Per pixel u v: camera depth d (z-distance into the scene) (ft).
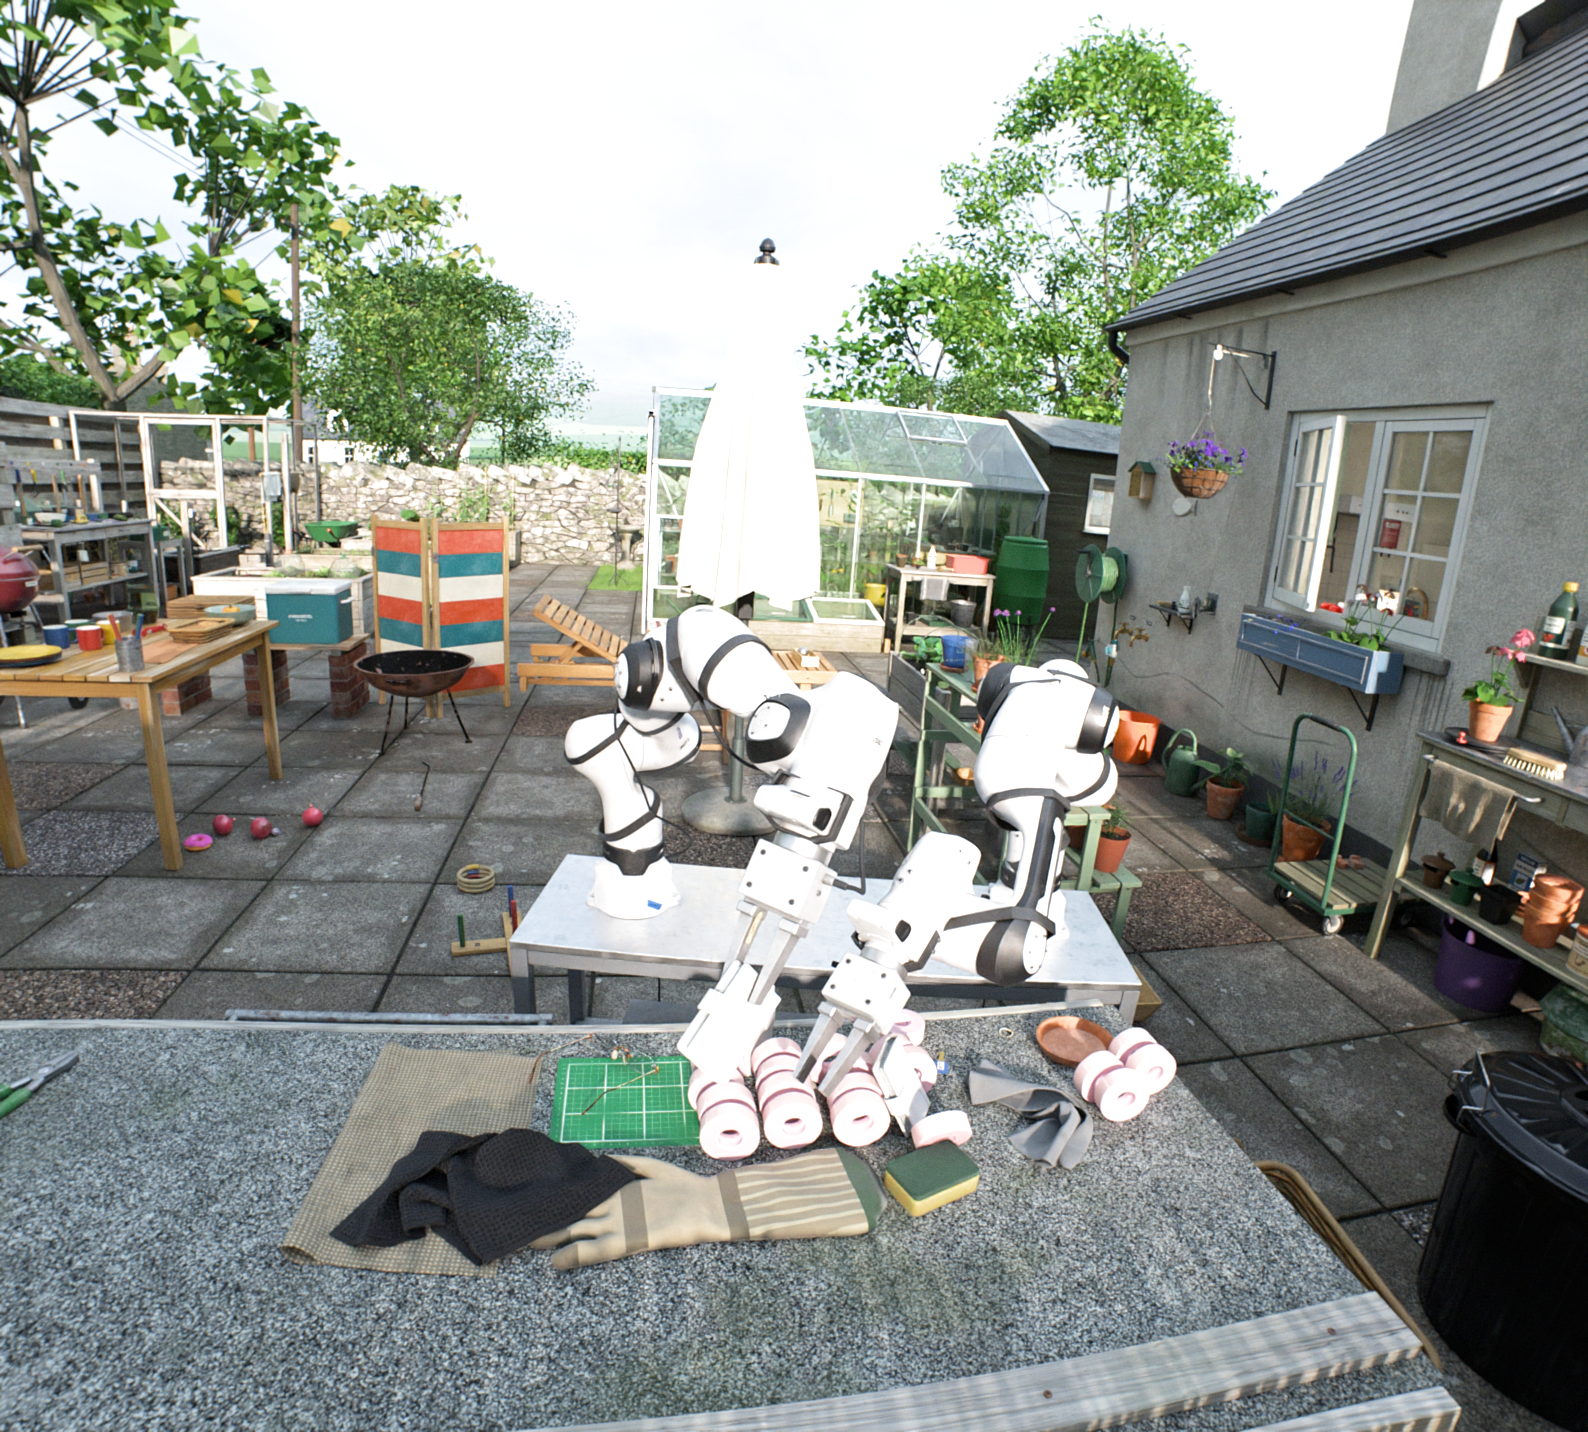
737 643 3.681
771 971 2.804
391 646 16.134
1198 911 10.536
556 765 14.032
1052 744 3.824
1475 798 7.918
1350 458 18.456
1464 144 12.402
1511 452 9.180
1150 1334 2.474
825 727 2.935
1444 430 10.248
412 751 14.092
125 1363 2.126
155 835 10.091
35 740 12.921
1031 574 25.770
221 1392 2.073
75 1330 2.201
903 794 13.971
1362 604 11.819
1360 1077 7.303
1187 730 14.849
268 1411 2.039
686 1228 2.735
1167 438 16.535
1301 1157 6.302
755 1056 3.610
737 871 6.140
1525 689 8.862
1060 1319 2.532
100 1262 2.398
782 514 10.813
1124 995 5.028
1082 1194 3.093
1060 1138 3.254
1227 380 14.567
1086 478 28.910
